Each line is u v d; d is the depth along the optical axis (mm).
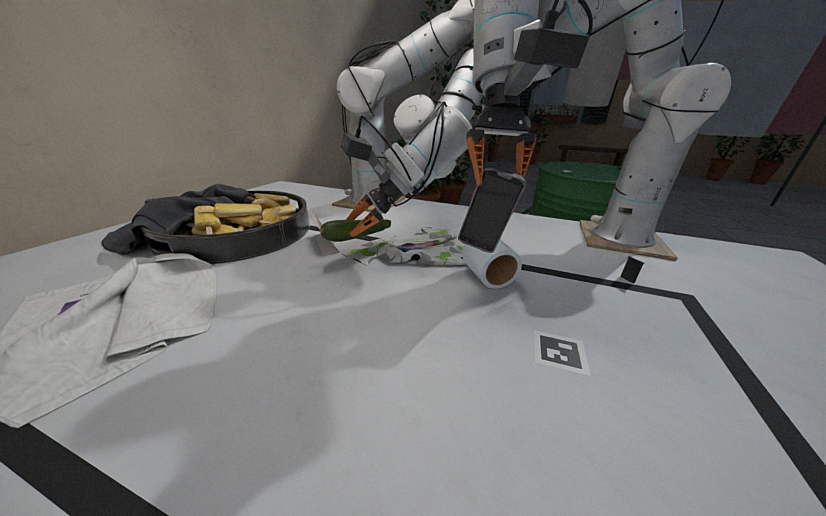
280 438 333
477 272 604
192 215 719
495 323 519
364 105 871
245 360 431
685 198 4612
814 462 323
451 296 590
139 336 451
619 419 363
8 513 267
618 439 341
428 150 614
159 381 396
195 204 773
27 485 287
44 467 301
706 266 733
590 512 278
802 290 643
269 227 715
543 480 301
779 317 555
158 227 731
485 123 462
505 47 425
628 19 678
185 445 323
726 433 351
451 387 399
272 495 284
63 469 299
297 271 662
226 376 405
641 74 722
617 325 523
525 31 348
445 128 607
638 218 783
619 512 279
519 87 432
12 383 383
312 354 445
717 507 284
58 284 593
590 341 485
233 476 298
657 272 699
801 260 777
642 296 607
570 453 326
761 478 308
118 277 532
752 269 725
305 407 367
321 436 336
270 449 322
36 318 497
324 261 707
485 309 555
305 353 446
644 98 726
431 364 433
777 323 539
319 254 739
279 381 400
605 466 315
